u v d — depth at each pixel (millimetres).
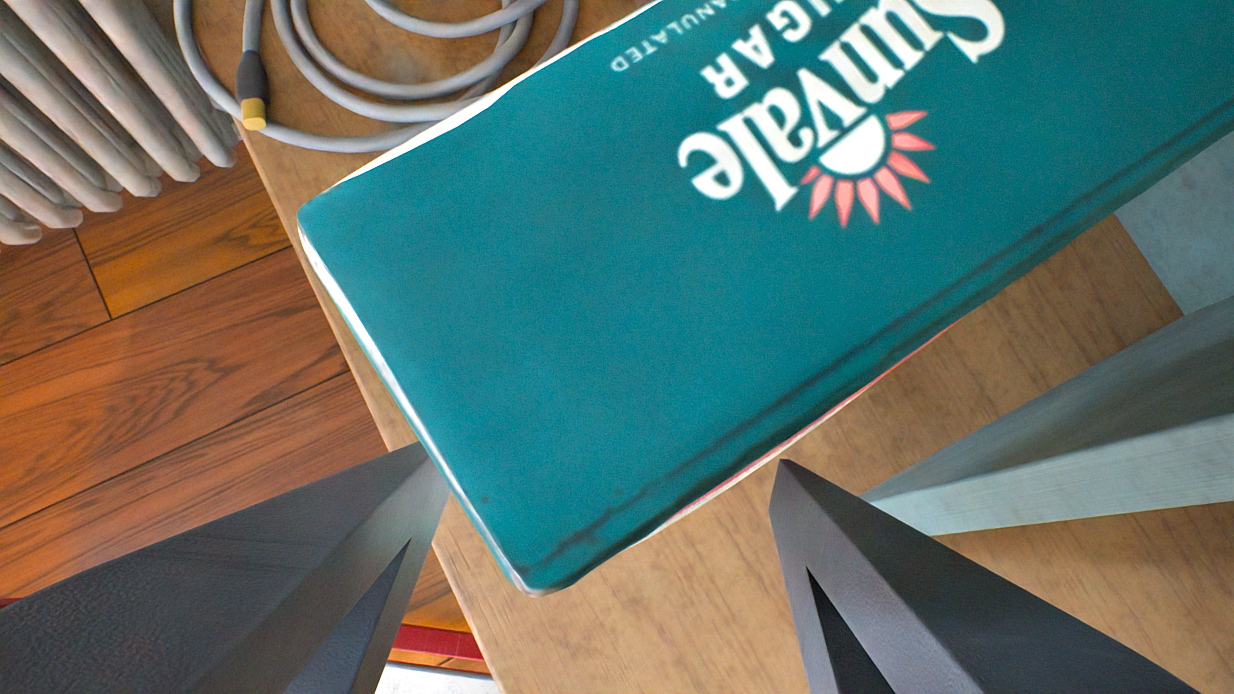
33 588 1050
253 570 80
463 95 448
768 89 77
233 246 1181
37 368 1116
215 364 1138
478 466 68
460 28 455
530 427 69
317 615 85
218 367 1138
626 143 75
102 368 1123
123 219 1177
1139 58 79
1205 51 80
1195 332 352
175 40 1031
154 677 64
